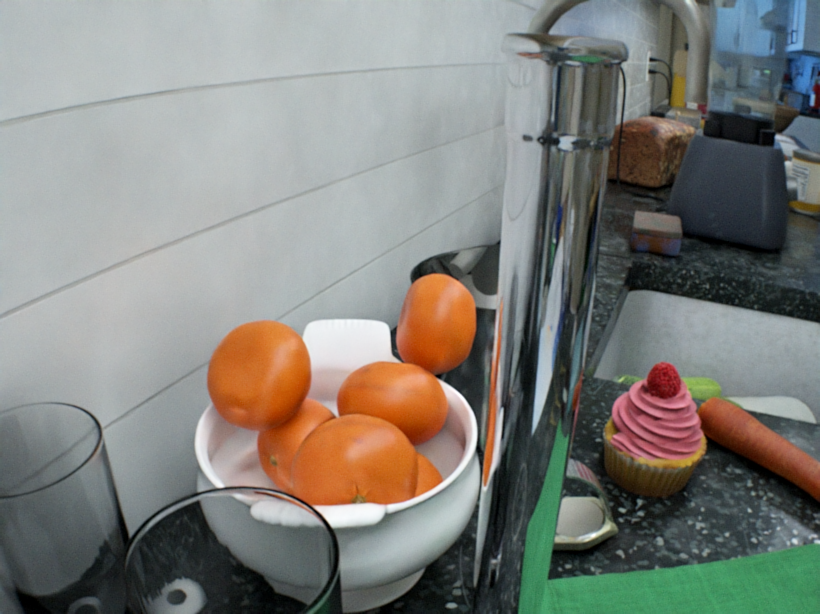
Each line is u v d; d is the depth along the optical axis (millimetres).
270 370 284
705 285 749
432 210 610
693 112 1986
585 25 1108
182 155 306
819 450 401
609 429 382
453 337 319
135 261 292
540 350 178
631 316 794
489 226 781
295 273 421
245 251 369
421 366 328
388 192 520
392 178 522
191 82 300
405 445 257
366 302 522
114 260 280
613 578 299
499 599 220
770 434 380
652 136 1131
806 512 343
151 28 268
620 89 1635
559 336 176
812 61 5306
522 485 197
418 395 295
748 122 804
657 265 768
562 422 189
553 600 287
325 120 417
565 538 324
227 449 326
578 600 287
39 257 241
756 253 822
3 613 239
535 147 158
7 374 234
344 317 493
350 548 243
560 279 169
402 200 547
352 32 423
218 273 350
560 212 162
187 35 289
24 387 243
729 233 833
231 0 311
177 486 347
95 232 266
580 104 150
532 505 200
